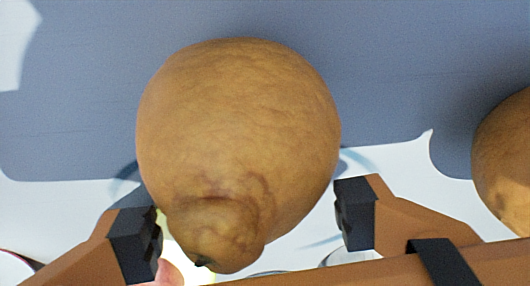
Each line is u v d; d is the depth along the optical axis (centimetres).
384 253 10.6
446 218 9.0
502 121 14.0
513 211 13.7
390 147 17.9
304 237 22.9
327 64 14.6
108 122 16.0
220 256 8.8
